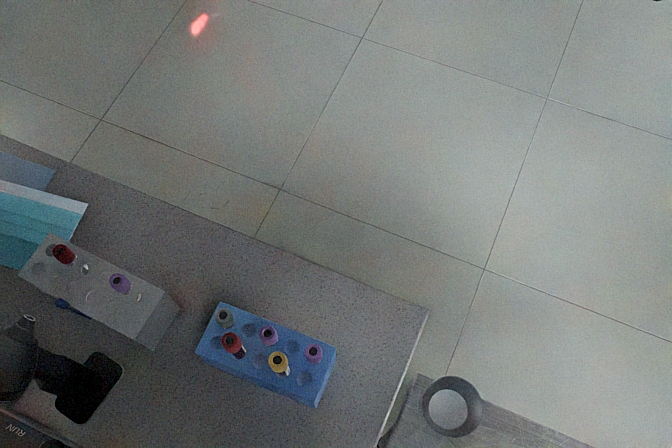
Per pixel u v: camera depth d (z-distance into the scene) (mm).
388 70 1824
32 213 682
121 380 608
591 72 1804
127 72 1843
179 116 1772
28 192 696
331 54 1854
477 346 1474
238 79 1823
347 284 644
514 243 1583
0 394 432
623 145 1698
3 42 1903
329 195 1653
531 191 1645
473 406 688
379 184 1664
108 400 600
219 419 590
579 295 1521
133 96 1806
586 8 1906
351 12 1921
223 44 1879
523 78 1800
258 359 572
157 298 580
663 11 1894
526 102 1765
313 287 644
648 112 1741
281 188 1666
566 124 1731
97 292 617
